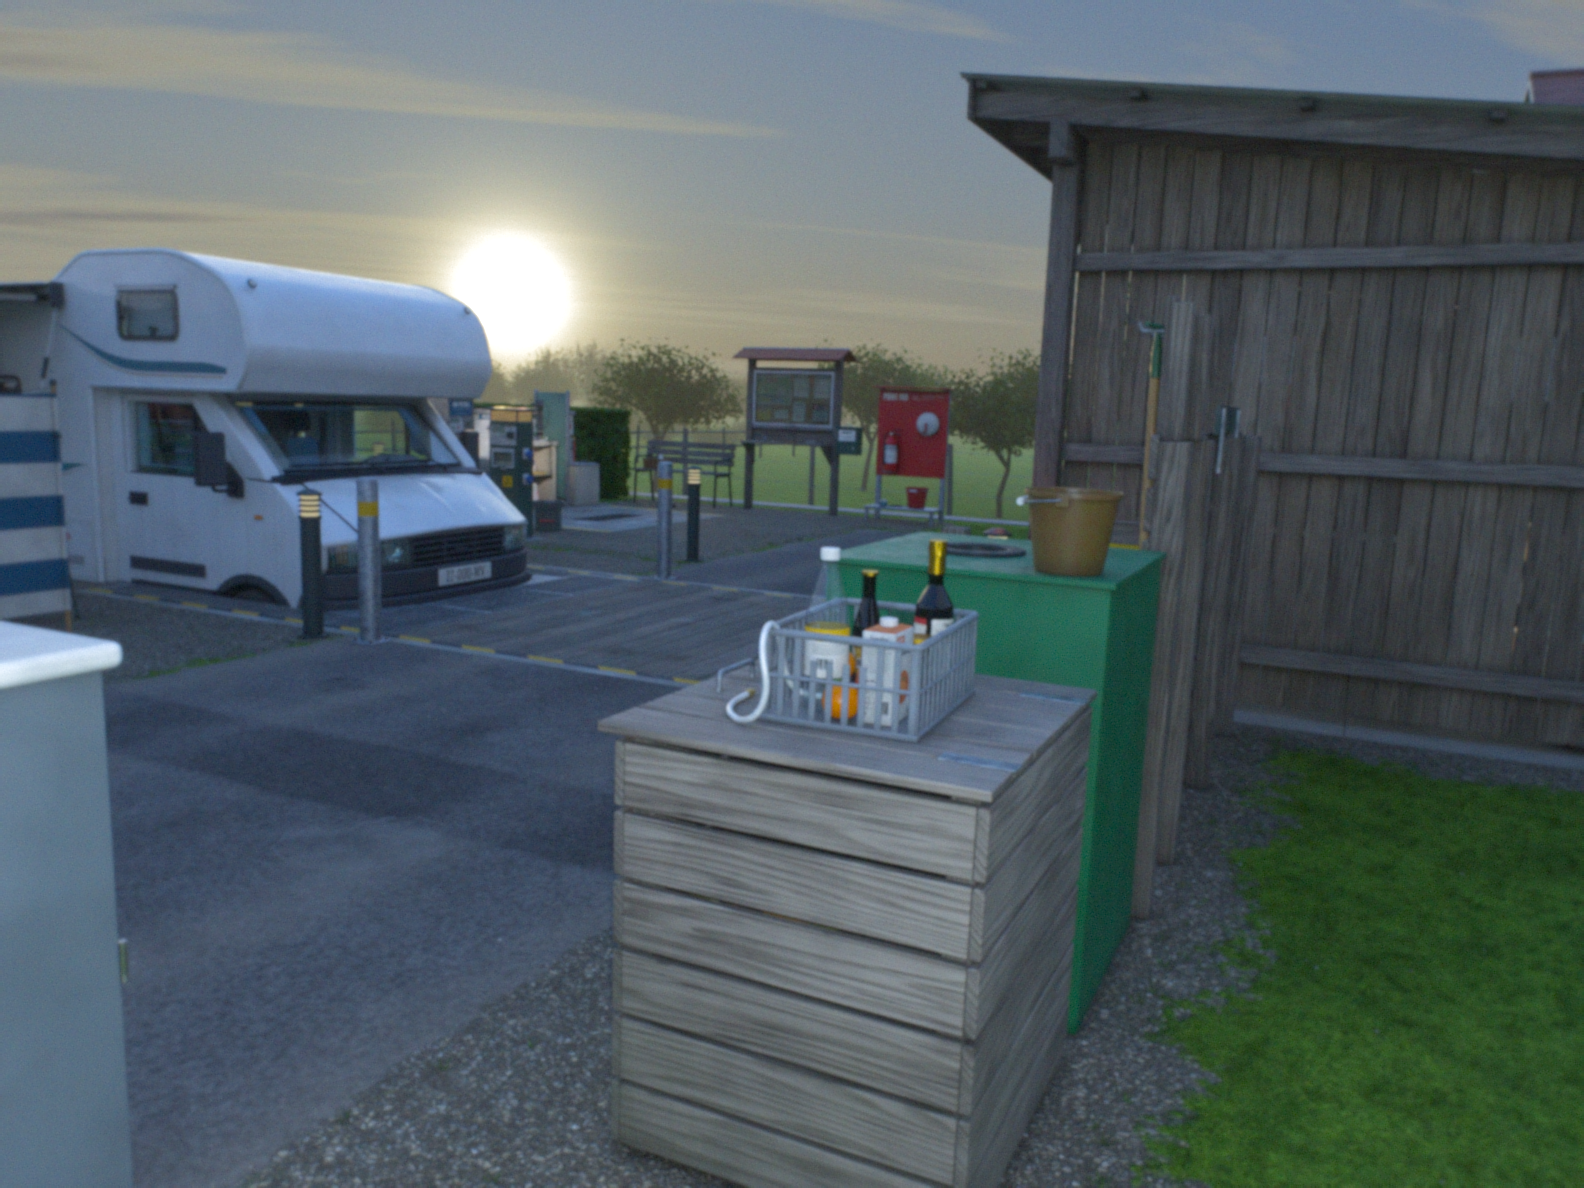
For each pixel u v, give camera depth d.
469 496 8.490
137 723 4.808
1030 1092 2.268
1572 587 4.962
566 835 3.753
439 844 3.640
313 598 6.531
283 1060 2.445
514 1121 2.268
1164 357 3.138
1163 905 3.381
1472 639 5.150
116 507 8.152
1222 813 4.189
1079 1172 2.176
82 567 8.188
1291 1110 2.397
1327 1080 2.511
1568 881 3.672
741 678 2.425
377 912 3.152
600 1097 2.356
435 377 8.712
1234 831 4.010
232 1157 2.132
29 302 7.964
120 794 3.978
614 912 2.118
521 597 8.119
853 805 1.878
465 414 13.313
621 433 16.457
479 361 9.084
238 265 7.619
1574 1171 2.232
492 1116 2.281
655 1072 2.125
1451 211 4.976
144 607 7.272
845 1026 1.938
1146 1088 2.457
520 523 8.784
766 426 15.227
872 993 1.907
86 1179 1.375
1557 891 3.589
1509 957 3.128
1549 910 3.444
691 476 10.133
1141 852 3.259
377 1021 2.609
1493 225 4.917
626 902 2.103
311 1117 2.257
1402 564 5.231
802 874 1.936
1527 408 4.949
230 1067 2.413
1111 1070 2.519
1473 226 4.949
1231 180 5.331
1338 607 5.368
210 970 2.808
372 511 6.378
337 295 8.002
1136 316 5.587
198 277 7.322
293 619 7.065
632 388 24.219
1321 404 5.289
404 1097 2.332
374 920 3.104
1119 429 5.689
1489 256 4.900
